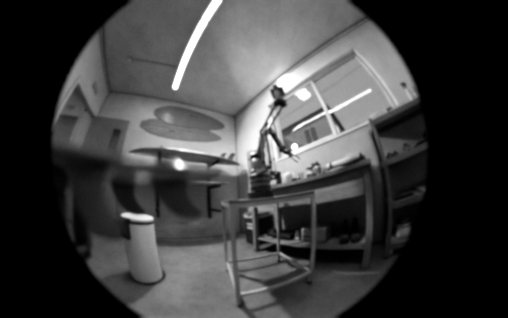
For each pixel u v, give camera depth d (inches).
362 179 25.13
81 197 3.40
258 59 70.55
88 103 38.62
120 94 71.29
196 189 93.07
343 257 26.44
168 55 57.69
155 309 9.21
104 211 4.31
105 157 4.87
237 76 85.33
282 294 18.94
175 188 12.93
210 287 24.40
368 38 23.24
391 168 24.95
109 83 56.98
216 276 31.72
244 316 12.21
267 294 20.20
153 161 7.73
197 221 84.97
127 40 34.38
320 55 54.57
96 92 43.61
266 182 37.12
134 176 8.61
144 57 52.12
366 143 36.44
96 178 4.63
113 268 16.37
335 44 43.34
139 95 83.01
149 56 53.05
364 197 34.03
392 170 24.43
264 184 36.71
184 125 101.77
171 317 8.56
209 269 36.75
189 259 43.86
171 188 12.66
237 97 108.16
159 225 68.34
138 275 17.76
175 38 47.32
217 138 116.73
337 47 42.81
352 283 11.92
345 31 33.45
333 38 42.78
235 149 124.78
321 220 49.46
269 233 60.37
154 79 73.27
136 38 36.45
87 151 3.86
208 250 58.33
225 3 31.58
